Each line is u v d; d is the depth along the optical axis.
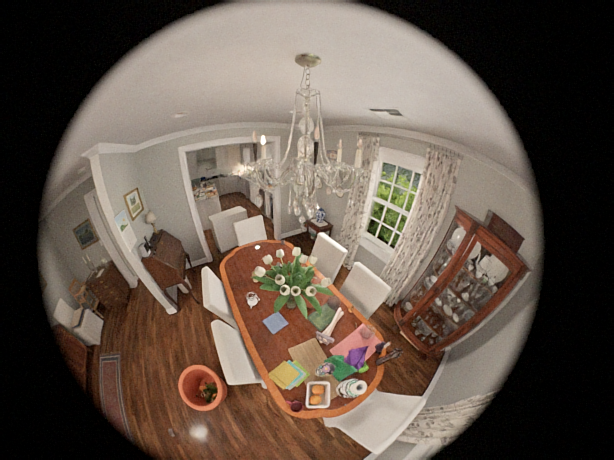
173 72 0.202
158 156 1.339
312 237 3.171
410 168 1.328
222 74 0.376
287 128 2.125
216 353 1.400
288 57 0.301
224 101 0.777
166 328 1.506
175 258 1.654
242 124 1.729
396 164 1.474
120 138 0.523
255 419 0.798
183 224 2.124
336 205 2.663
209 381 1.063
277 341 0.989
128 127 0.452
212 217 2.723
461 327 0.719
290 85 0.617
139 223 1.307
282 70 0.422
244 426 0.706
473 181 0.627
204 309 1.904
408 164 1.329
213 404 0.706
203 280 1.180
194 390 0.872
